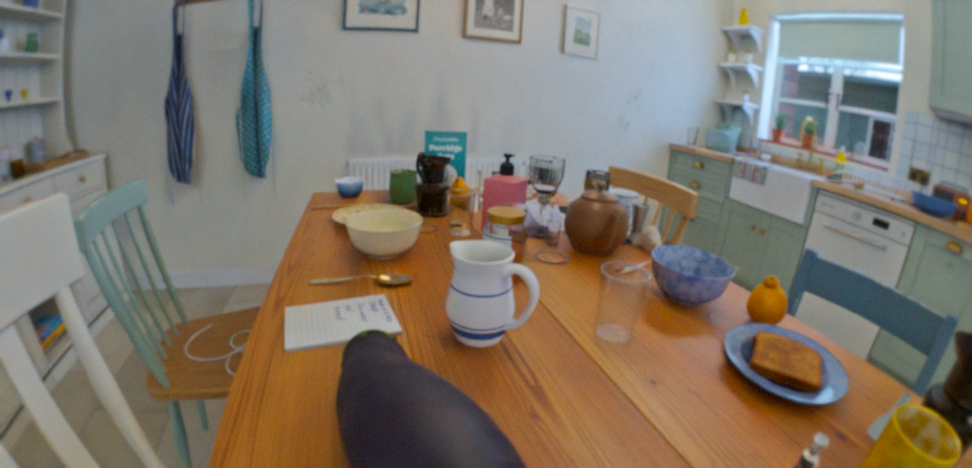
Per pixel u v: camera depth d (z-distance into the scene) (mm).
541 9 2146
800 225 1819
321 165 2056
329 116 1982
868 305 575
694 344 496
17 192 823
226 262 2029
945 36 953
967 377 194
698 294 563
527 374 430
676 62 2573
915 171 1448
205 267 1989
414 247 785
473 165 2283
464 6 2005
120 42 1384
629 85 2513
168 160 1613
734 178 2236
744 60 2469
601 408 379
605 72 2424
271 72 1790
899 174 1554
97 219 576
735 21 2589
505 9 2068
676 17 2447
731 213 2315
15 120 981
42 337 987
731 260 2334
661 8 2386
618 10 2297
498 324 457
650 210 2938
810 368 388
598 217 759
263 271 2113
